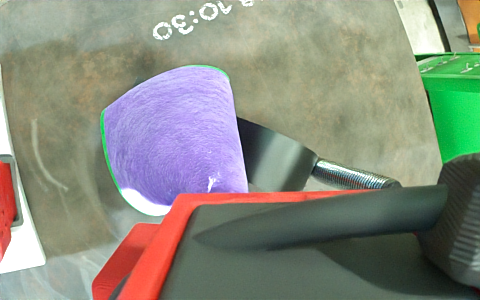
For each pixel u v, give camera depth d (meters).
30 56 0.223
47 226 0.249
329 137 0.337
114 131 0.227
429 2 1.490
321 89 0.325
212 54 0.280
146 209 0.218
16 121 0.227
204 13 0.271
